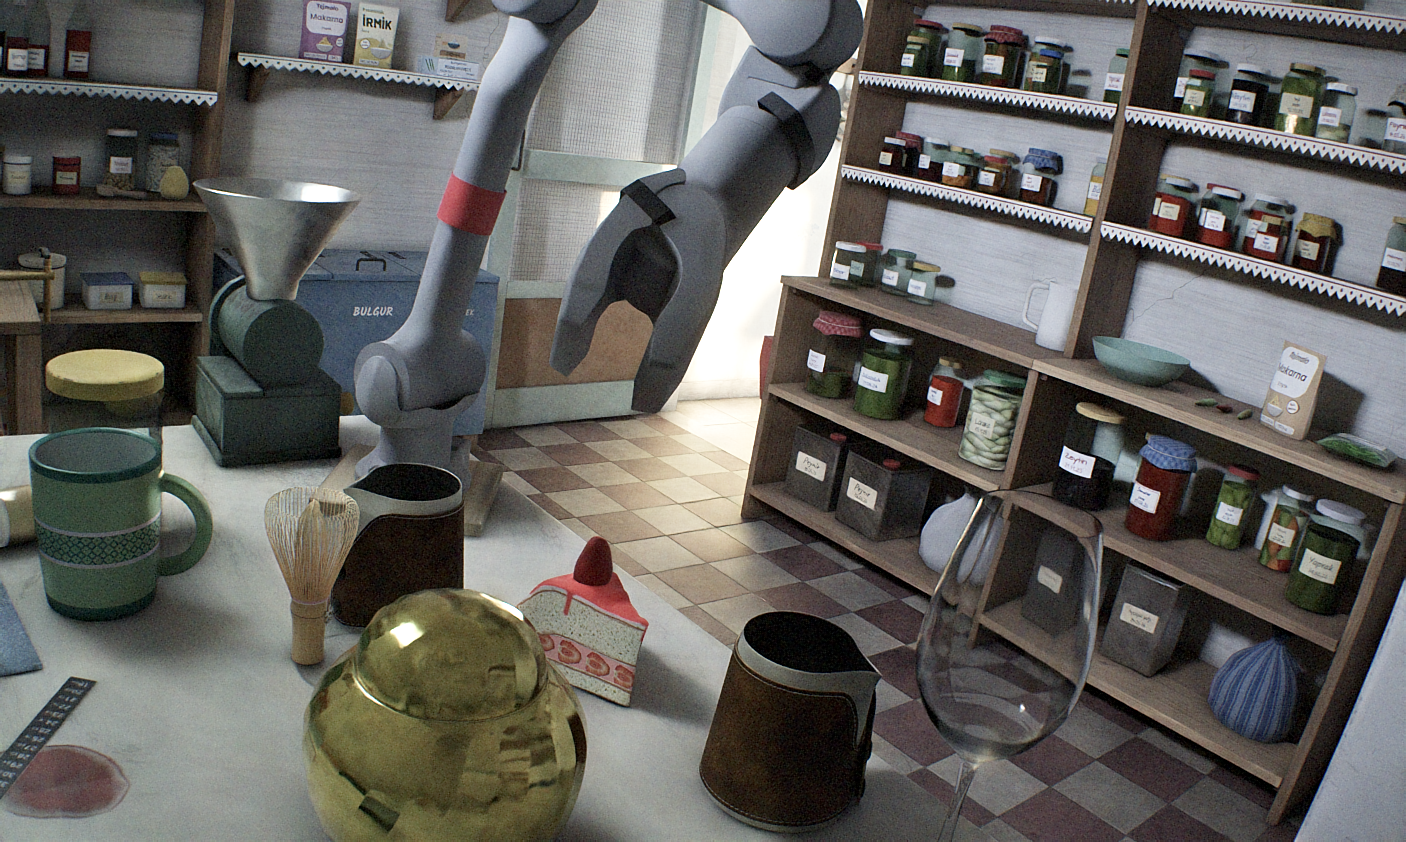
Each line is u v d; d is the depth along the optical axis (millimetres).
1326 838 1694
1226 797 2128
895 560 2899
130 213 2946
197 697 579
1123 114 2398
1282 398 2124
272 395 927
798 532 3317
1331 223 2171
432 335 866
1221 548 2375
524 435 3802
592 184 3760
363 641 454
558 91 3749
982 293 3049
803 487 3242
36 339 1440
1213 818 2044
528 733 445
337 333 3080
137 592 645
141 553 639
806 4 655
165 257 3058
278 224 878
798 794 550
